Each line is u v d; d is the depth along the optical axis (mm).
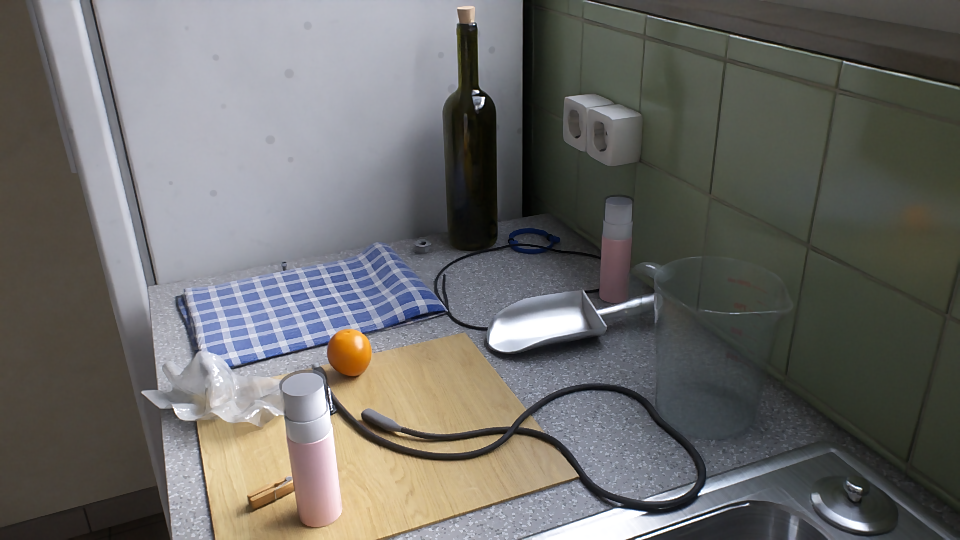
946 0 721
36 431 1811
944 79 632
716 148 895
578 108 1073
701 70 891
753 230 861
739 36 830
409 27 1134
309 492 668
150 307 1055
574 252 1166
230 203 1137
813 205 774
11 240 1632
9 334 1704
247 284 1090
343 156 1173
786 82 777
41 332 1727
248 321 1003
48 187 1617
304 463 655
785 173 801
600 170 1139
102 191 1067
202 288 1082
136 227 1114
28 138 1569
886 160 688
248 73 1076
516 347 935
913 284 686
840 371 783
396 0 1112
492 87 1218
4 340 1705
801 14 830
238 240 1163
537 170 1331
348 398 853
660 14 951
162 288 1104
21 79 1526
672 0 947
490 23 1177
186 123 1072
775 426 797
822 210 765
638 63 1001
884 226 702
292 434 646
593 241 1197
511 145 1270
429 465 752
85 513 1933
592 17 1082
